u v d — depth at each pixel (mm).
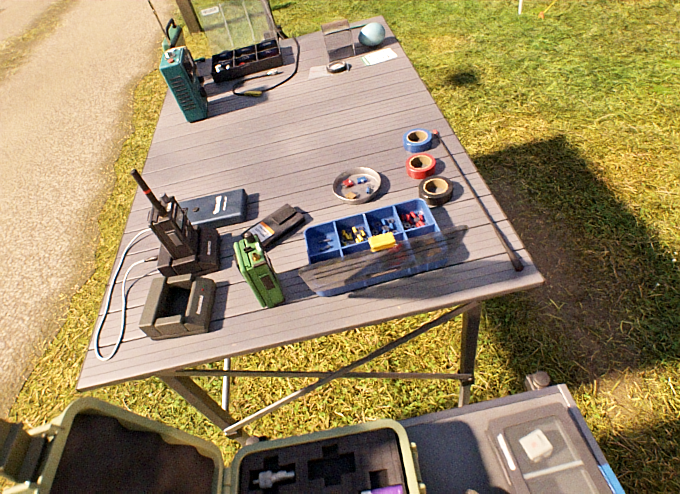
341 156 869
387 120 929
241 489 510
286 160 895
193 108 1051
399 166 814
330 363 1345
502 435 533
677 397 1105
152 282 657
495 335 1308
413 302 603
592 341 1243
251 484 521
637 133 1815
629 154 1733
